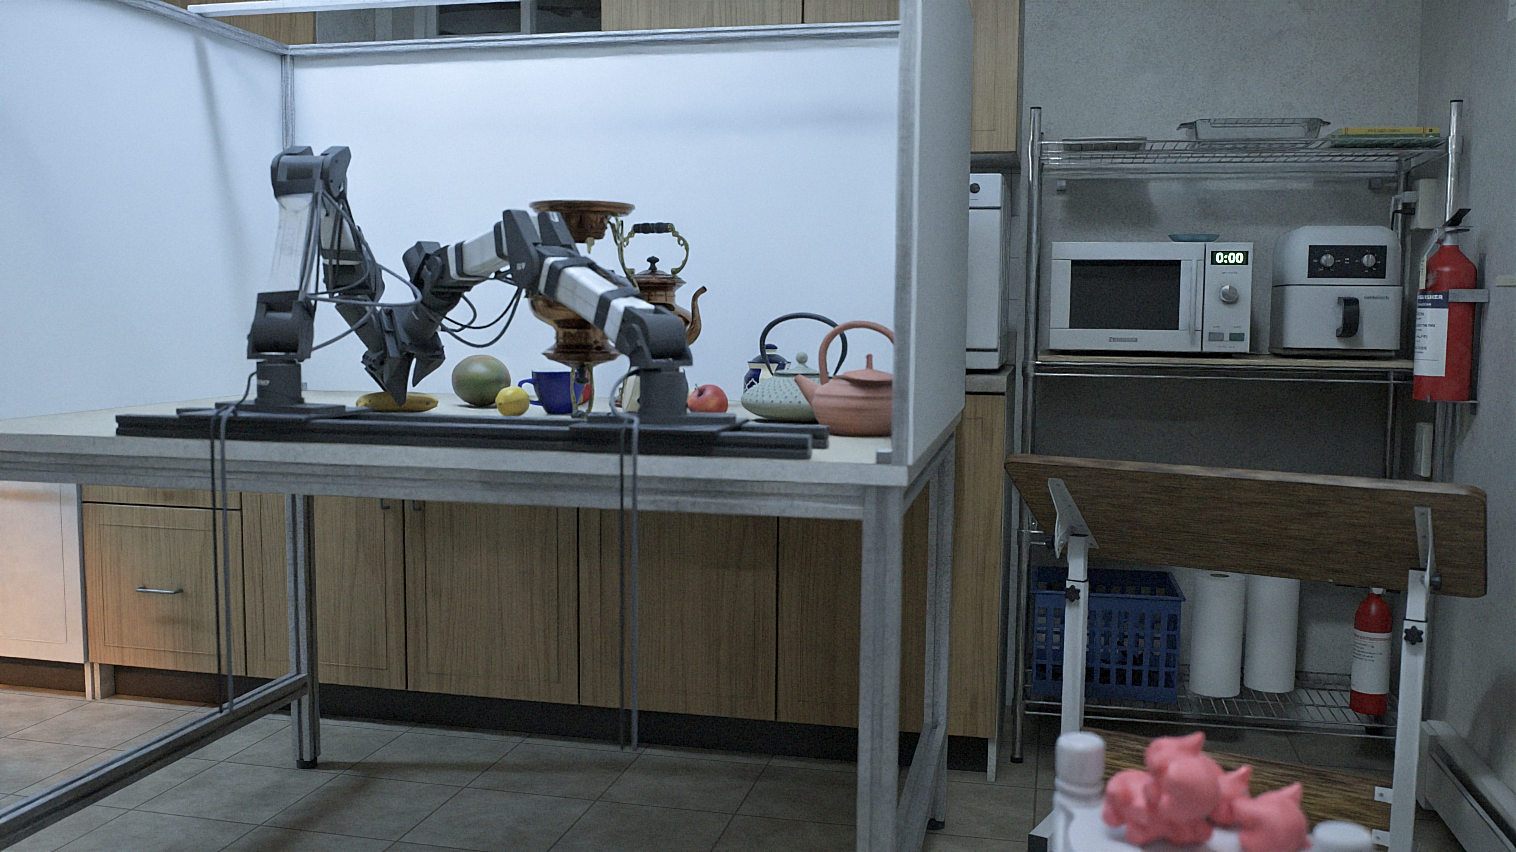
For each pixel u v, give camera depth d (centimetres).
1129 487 234.0
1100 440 337.5
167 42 246.1
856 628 292.8
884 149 258.7
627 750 309.3
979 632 286.7
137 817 263.9
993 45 302.8
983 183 281.0
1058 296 296.3
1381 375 320.9
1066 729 254.0
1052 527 260.4
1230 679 305.0
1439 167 293.8
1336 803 229.1
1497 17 255.6
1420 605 219.4
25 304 213.6
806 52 260.3
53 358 220.2
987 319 283.6
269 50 277.9
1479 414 261.1
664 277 246.4
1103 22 328.0
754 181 264.9
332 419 193.2
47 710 332.5
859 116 259.2
